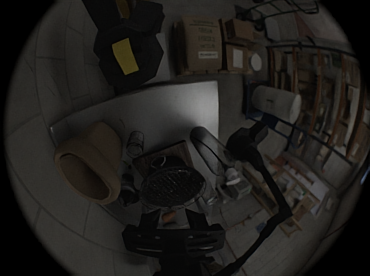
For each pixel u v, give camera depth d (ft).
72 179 0.600
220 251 0.997
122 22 0.365
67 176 0.547
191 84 1.246
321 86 2.278
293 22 3.608
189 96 1.300
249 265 2.283
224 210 5.894
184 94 1.272
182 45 2.801
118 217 1.422
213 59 2.810
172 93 1.227
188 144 1.573
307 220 2.837
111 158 0.855
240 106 5.226
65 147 0.457
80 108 1.299
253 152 1.470
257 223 4.472
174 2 2.436
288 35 4.121
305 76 2.909
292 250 1.789
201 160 1.778
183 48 2.847
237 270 0.437
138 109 1.183
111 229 1.112
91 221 0.812
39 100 0.430
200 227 0.433
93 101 1.758
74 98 1.132
